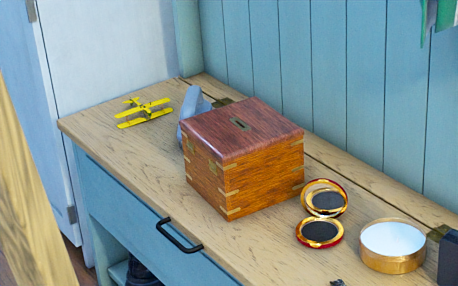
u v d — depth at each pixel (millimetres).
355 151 1550
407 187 1460
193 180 1496
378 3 1362
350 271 1279
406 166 1445
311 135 1637
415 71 1346
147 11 1909
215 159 1376
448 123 1325
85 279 2061
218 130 1422
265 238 1366
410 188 1456
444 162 1363
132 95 1845
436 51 1292
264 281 1275
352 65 1471
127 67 1935
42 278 699
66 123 1757
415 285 1241
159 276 1651
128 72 1942
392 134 1446
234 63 1796
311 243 1330
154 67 1978
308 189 1380
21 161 645
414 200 1425
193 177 1492
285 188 1443
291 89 1652
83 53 1855
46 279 701
